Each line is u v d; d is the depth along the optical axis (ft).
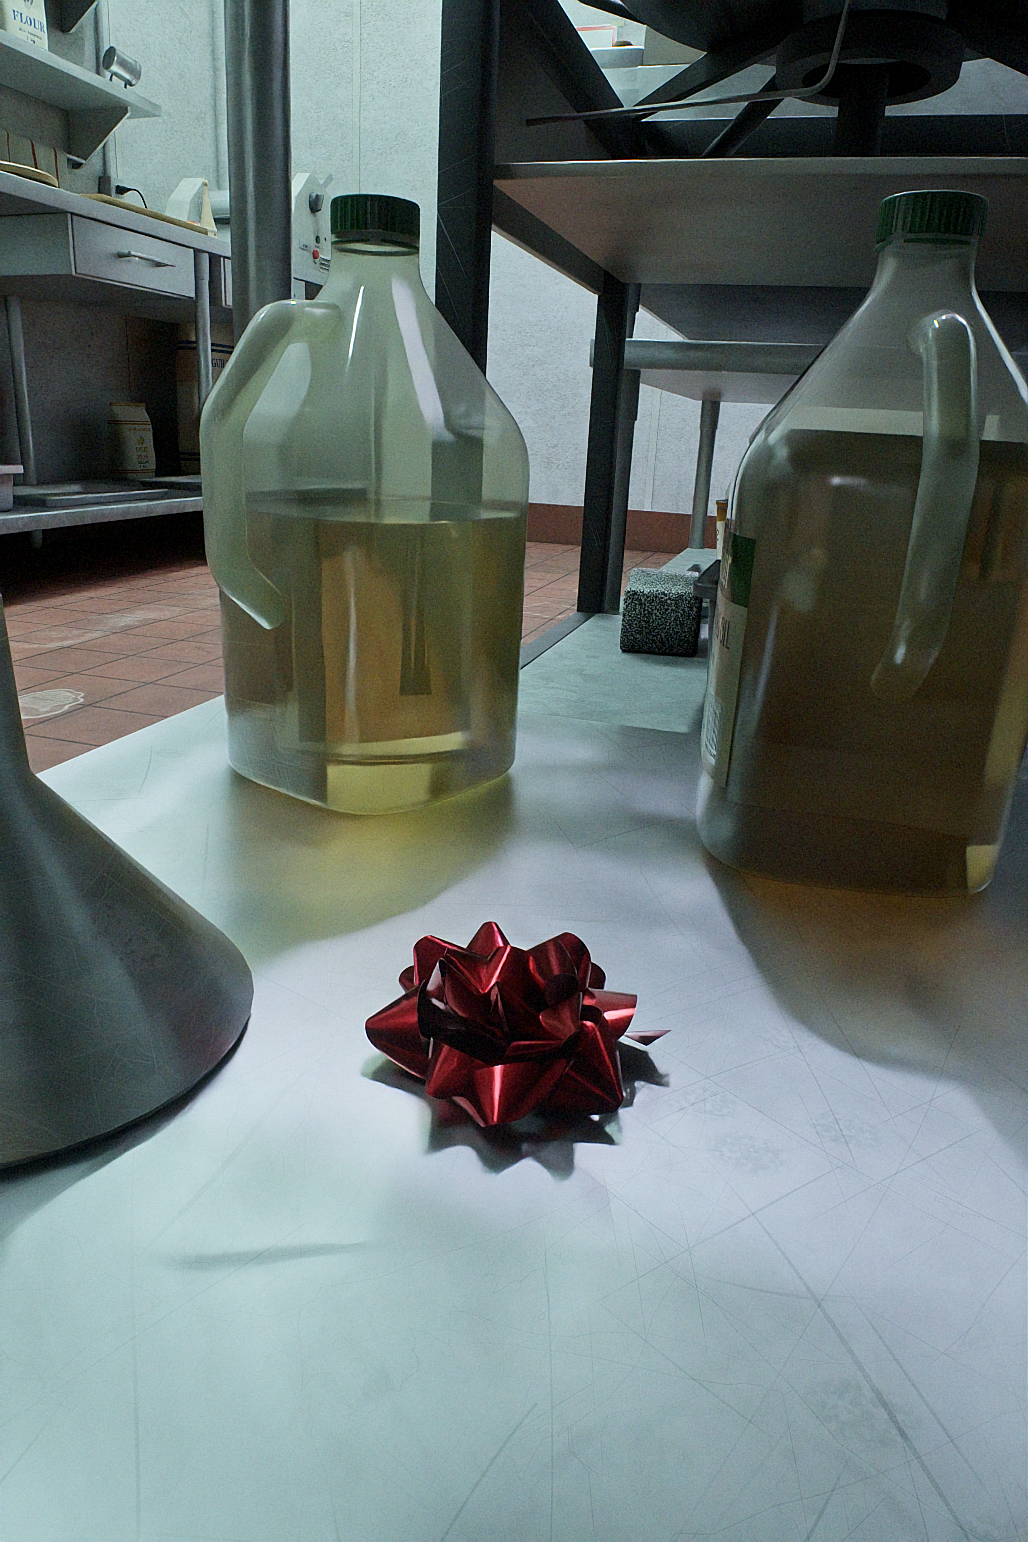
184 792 1.713
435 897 1.380
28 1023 0.872
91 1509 0.579
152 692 5.169
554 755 1.999
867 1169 0.897
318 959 1.207
